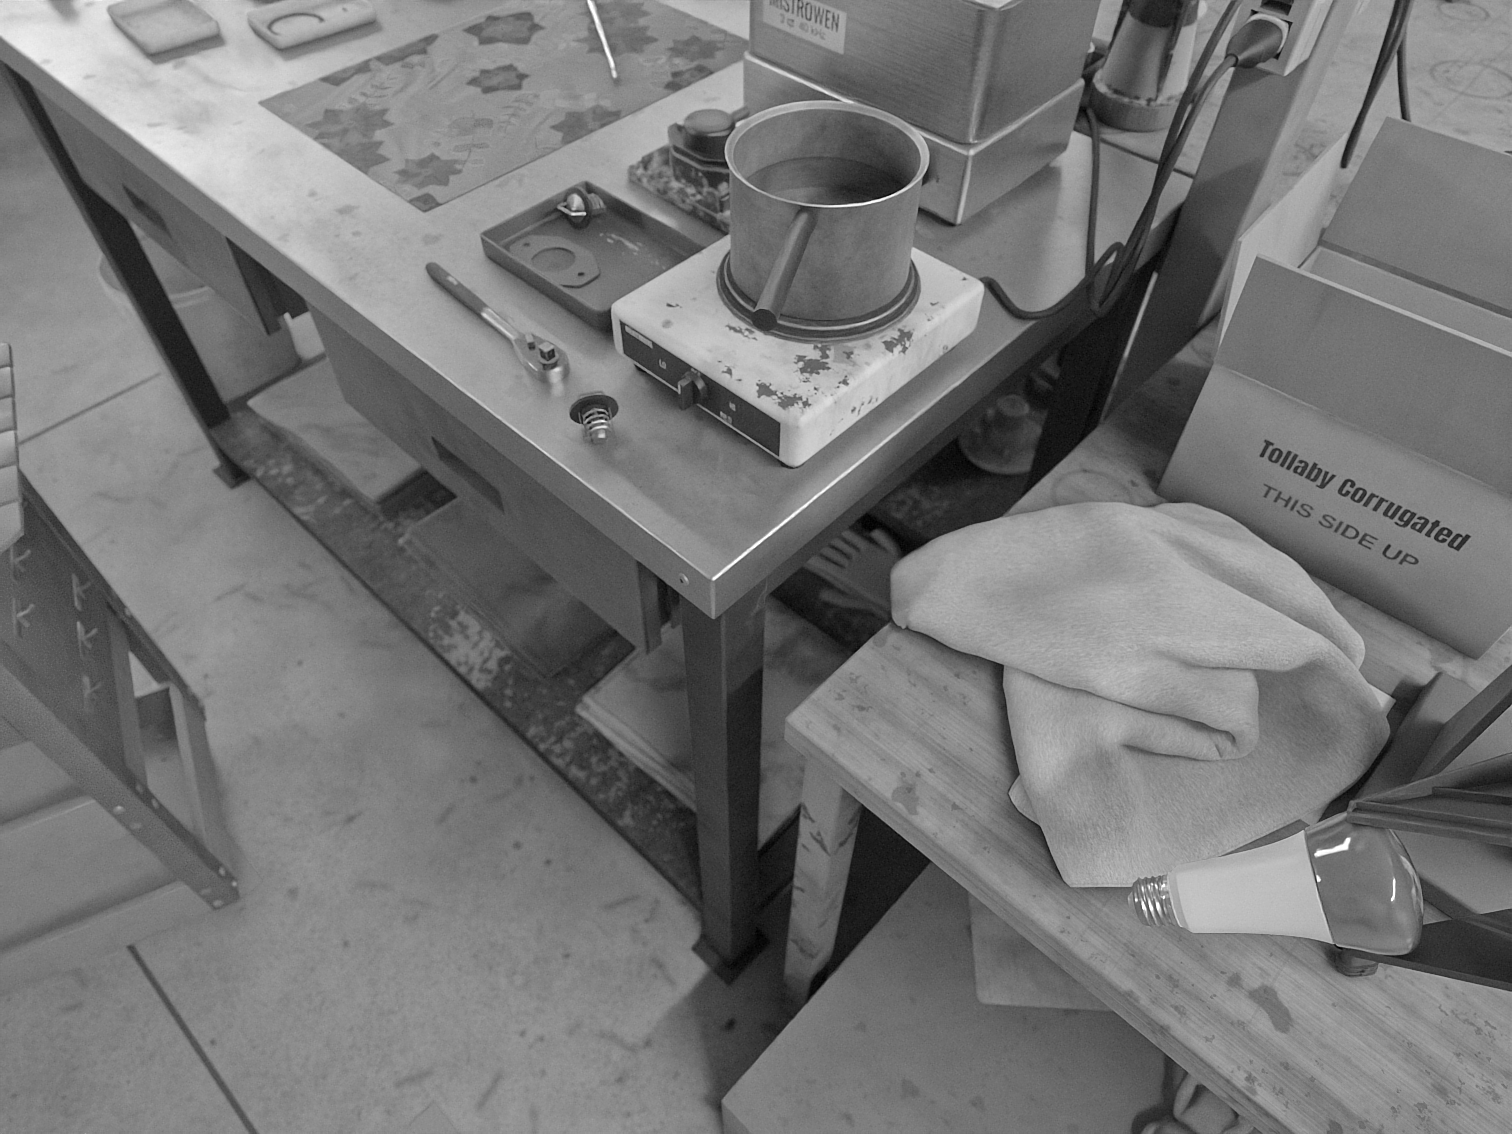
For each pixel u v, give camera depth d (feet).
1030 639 2.414
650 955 4.681
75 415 6.962
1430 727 2.350
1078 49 3.059
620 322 2.609
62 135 4.584
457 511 5.717
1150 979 2.065
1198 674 2.355
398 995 4.569
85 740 3.528
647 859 4.566
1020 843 2.248
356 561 5.560
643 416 2.635
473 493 3.396
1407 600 2.581
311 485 5.919
